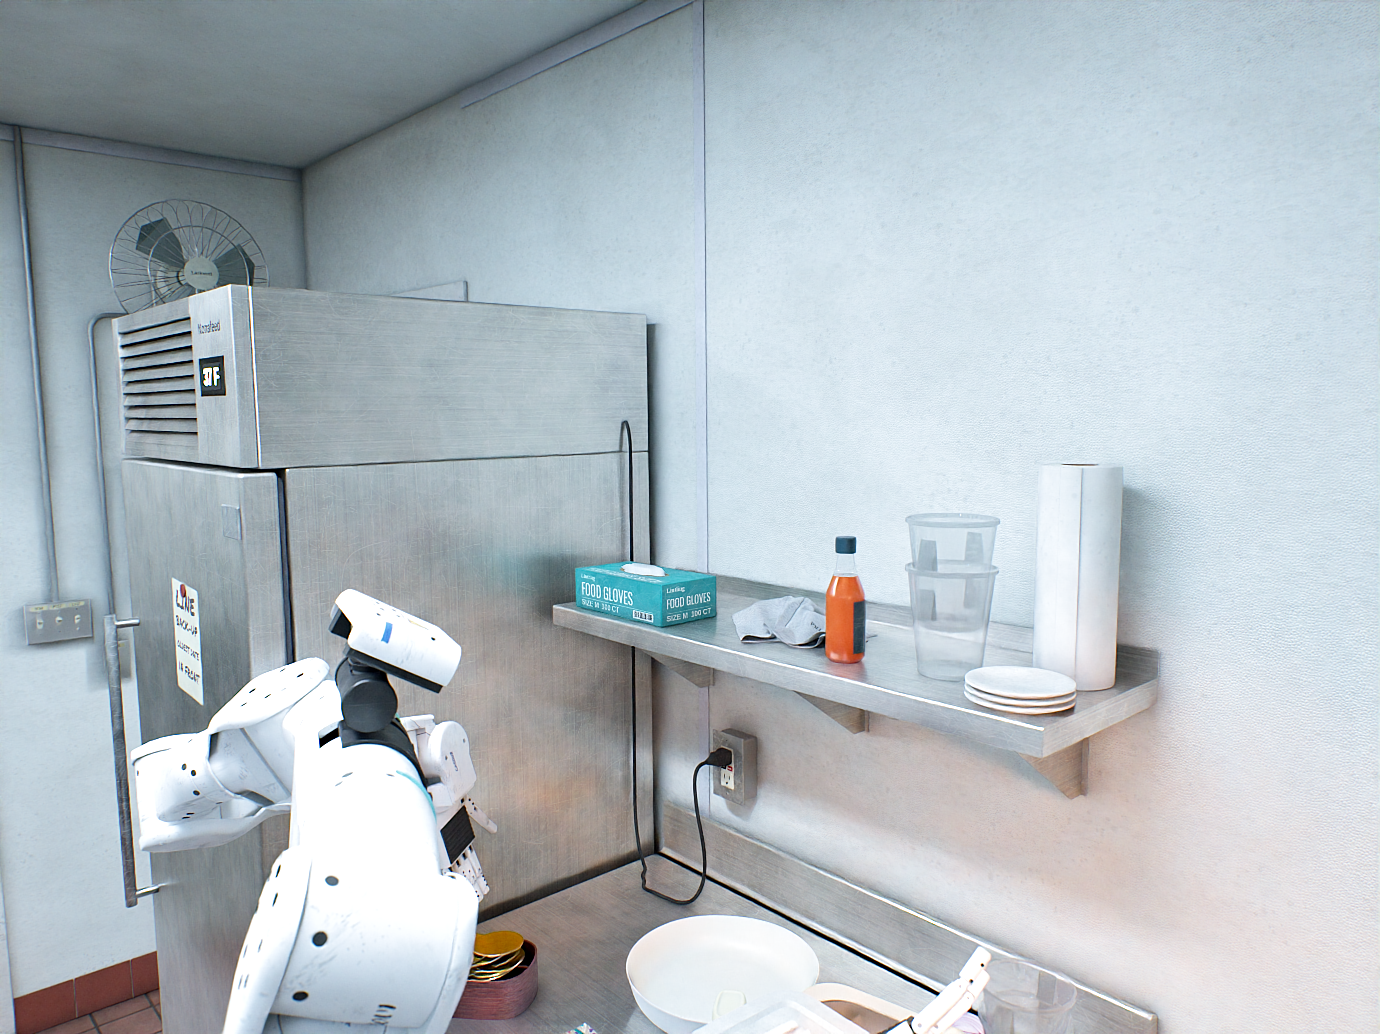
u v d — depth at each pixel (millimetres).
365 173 2898
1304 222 1133
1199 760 1269
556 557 1854
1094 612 1227
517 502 1788
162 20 1998
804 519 1737
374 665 845
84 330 2873
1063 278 1351
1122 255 1289
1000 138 1403
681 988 1565
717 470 1891
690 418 1936
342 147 2976
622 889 1899
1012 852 1483
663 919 1787
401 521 1641
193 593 1681
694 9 1831
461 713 1744
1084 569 1221
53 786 2910
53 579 2852
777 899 1828
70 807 2944
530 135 2260
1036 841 1451
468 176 2474
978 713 1160
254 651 1498
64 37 2083
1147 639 1306
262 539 1493
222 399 1499
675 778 2062
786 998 1228
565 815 1915
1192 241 1224
